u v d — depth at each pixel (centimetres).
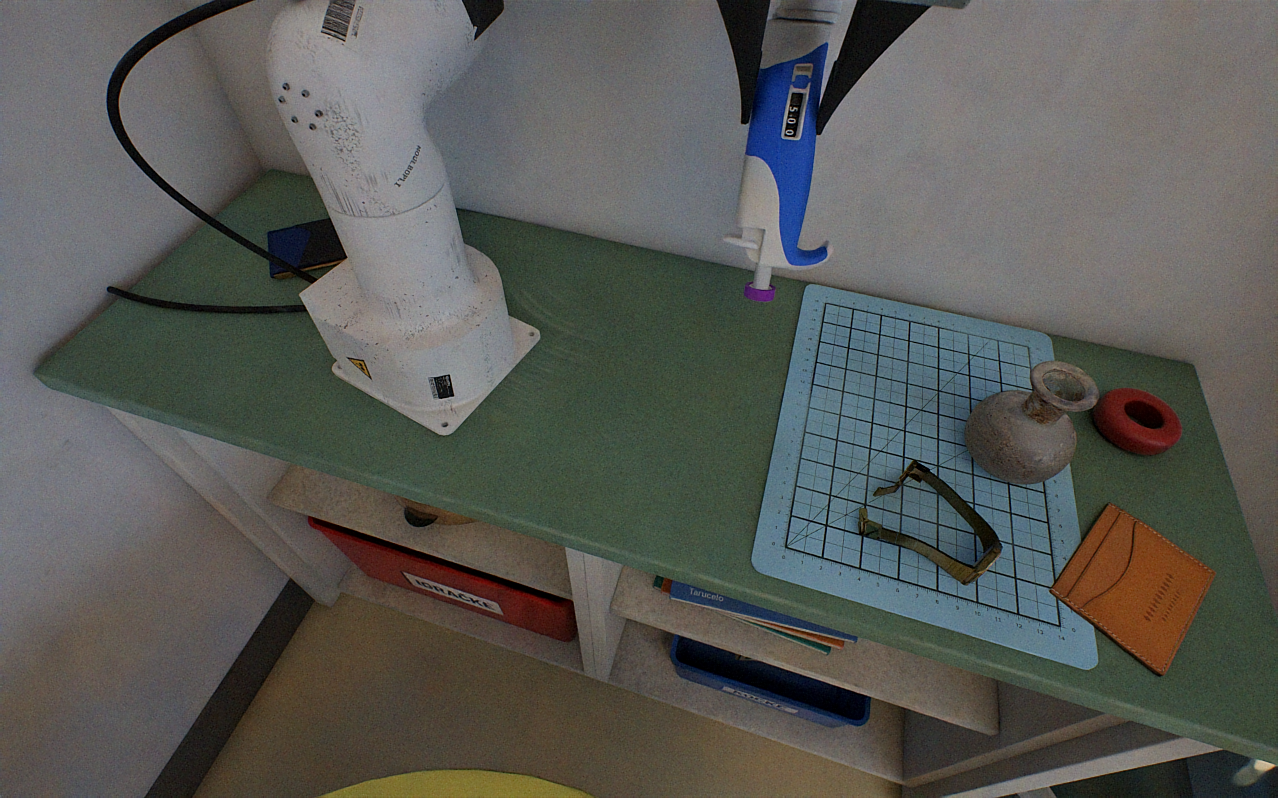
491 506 45.6
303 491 78.5
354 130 33.7
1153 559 43.2
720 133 52.4
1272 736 37.0
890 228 54.3
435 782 46.9
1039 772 58.1
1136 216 47.4
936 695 64.8
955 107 45.5
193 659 80.9
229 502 74.8
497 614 92.2
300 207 67.2
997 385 52.8
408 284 42.8
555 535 44.7
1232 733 37.0
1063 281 53.1
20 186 50.2
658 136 54.3
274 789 86.8
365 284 43.6
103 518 64.0
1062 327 56.5
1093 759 51.5
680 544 44.0
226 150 67.3
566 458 48.2
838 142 50.0
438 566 80.2
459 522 75.4
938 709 64.0
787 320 57.6
